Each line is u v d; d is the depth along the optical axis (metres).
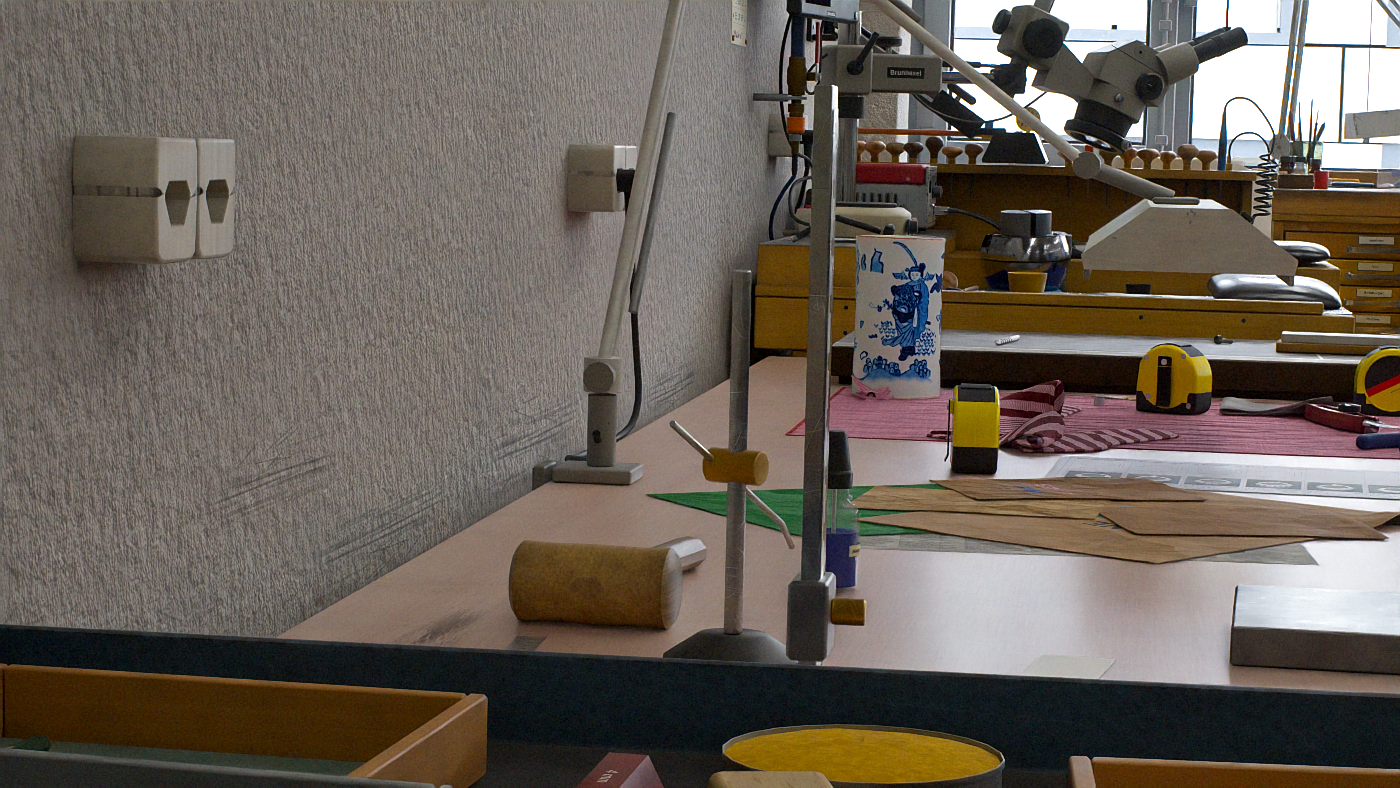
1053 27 4.444
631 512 2.168
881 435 2.786
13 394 1.364
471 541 1.990
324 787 0.448
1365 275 5.189
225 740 0.999
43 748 0.984
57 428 1.423
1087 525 2.141
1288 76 5.867
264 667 1.067
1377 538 2.113
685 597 1.768
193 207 1.482
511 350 2.490
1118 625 1.703
